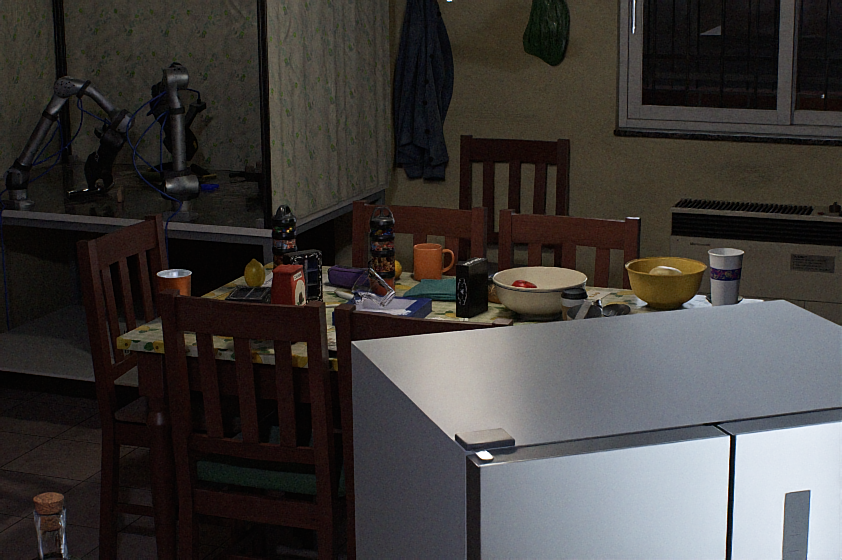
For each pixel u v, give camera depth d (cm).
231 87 609.2
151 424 410.9
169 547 419.5
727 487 252.8
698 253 573.9
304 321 368.7
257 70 603.7
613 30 586.2
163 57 617.8
